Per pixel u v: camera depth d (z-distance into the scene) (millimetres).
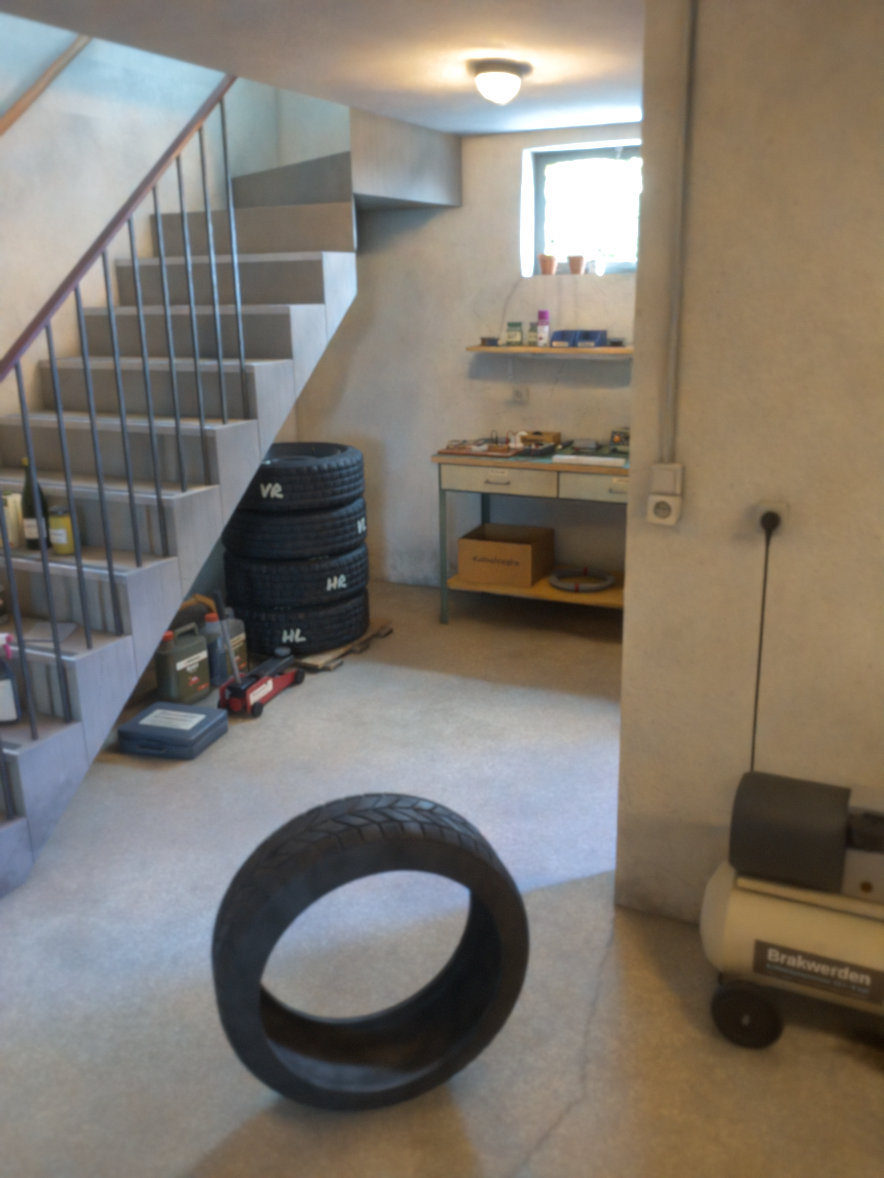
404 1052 2075
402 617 4843
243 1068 2078
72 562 3106
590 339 4564
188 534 3190
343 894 2662
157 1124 1943
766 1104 1961
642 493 2272
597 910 2573
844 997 2024
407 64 3029
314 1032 2087
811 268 1996
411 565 5340
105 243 2757
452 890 2669
